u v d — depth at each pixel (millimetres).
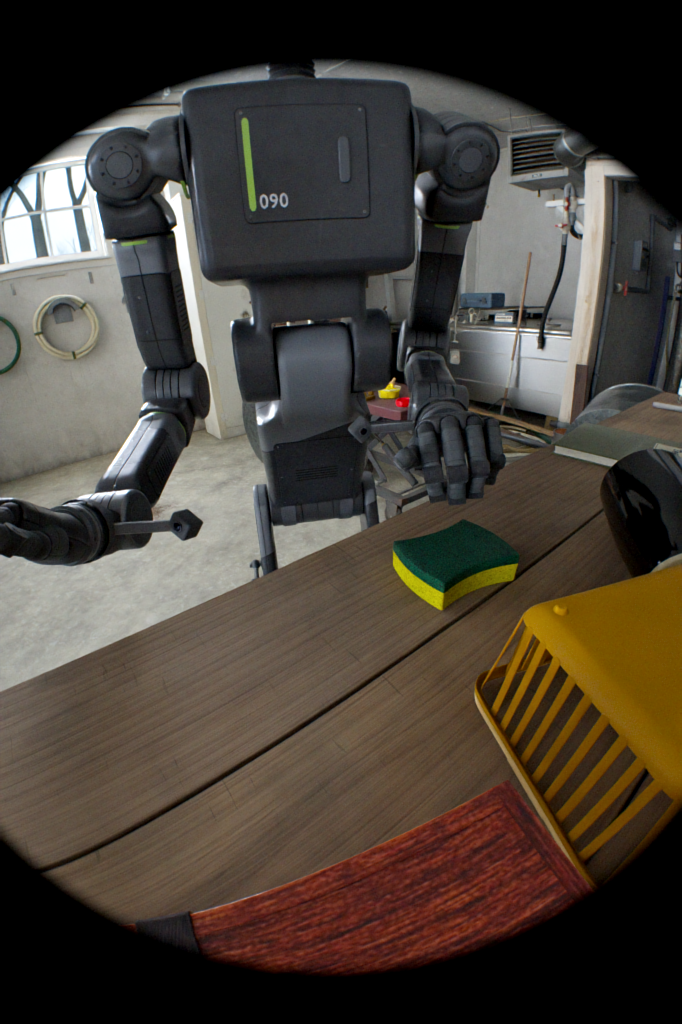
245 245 470
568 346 2891
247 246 471
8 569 1945
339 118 412
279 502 887
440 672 259
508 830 98
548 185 3295
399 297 4808
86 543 349
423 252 591
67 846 170
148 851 172
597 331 2645
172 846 174
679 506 274
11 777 201
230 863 168
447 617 303
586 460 548
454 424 349
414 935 78
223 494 2577
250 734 229
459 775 199
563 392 2933
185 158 411
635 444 558
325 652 281
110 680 267
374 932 80
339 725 231
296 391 623
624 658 159
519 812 101
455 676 256
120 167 409
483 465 333
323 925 82
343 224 474
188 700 252
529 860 90
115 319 3170
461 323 3638
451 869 91
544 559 358
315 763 211
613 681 150
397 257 502
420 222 567
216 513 2348
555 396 3119
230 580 1770
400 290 4776
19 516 266
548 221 4220
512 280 4871
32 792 194
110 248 2926
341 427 721
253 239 468
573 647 170
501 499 465
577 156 2043
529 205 4309
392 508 2019
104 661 283
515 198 4402
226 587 1727
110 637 1491
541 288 4616
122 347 3287
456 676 256
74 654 1416
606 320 2624
